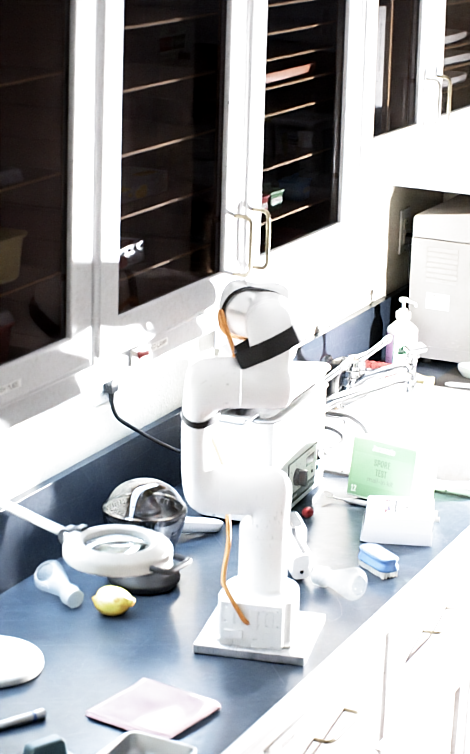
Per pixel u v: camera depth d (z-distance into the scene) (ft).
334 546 11.793
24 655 9.896
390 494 12.416
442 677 12.225
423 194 16.601
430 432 15.038
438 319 15.802
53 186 9.207
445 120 13.676
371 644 10.614
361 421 14.484
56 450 11.366
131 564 9.017
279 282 11.546
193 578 11.217
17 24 9.089
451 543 11.894
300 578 11.163
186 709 9.452
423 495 12.459
